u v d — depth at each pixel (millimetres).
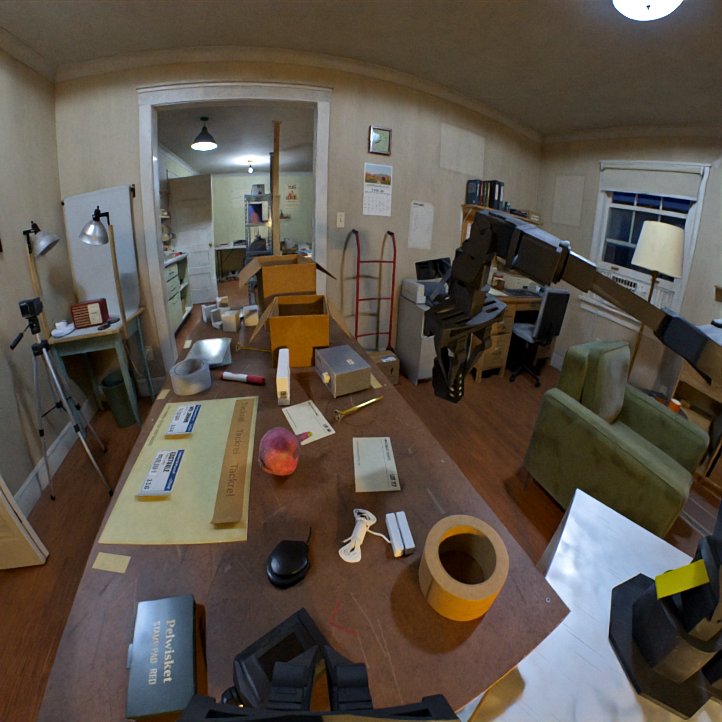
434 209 2620
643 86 1156
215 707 92
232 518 366
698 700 149
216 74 1559
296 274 1014
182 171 4632
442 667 224
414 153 2351
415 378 2605
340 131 2069
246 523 366
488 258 323
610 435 984
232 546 333
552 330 2435
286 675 123
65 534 945
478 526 329
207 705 92
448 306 385
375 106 2080
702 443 907
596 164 2194
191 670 186
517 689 245
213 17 1138
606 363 1127
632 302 218
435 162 2450
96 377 1912
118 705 144
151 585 258
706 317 1431
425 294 2478
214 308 1122
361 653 239
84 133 1295
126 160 1515
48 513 998
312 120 3240
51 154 1182
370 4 1179
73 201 1391
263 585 294
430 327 362
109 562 263
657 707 170
